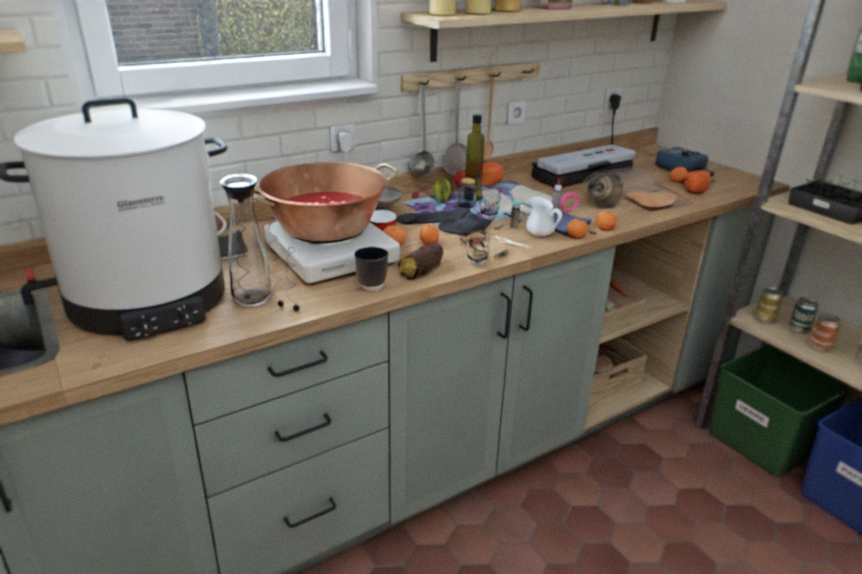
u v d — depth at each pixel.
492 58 2.222
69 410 1.306
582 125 2.574
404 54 2.042
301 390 1.597
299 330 1.494
